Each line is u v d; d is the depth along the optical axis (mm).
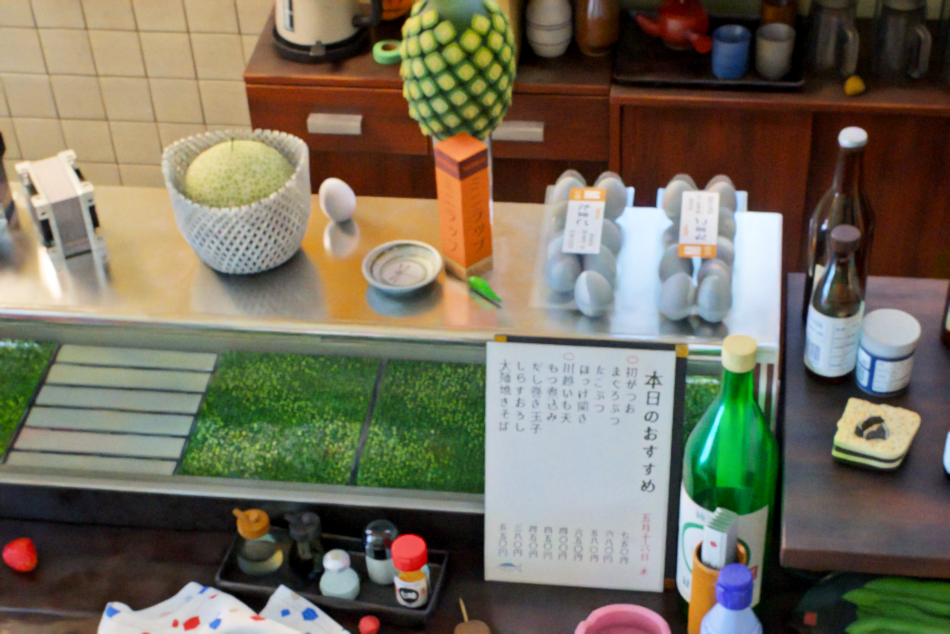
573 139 3083
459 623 2049
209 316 2041
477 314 2023
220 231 2029
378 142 3141
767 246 2096
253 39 3338
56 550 2164
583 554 2067
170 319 2045
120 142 3548
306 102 3102
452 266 2074
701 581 1880
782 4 3067
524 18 3124
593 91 3010
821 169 3061
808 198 3106
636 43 3093
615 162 3072
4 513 2203
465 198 1988
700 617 1918
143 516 2172
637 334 1985
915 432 1884
